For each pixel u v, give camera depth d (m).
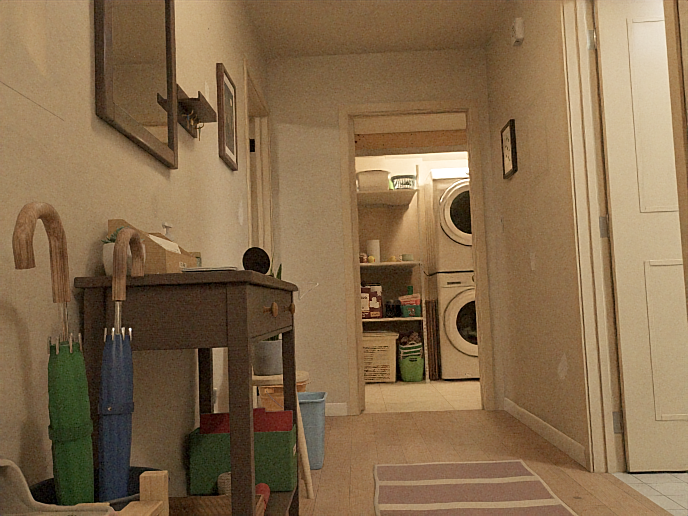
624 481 2.466
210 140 2.509
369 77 4.322
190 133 2.175
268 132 4.270
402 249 6.549
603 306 2.635
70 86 1.266
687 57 1.764
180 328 1.225
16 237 0.783
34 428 1.074
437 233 5.818
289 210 4.271
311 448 2.812
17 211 1.047
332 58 4.338
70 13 1.281
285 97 4.327
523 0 3.351
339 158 4.288
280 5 3.601
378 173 5.843
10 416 1.002
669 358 2.577
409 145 5.569
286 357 2.075
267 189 4.237
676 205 2.617
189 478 2.012
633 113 2.650
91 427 0.904
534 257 3.331
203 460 1.925
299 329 4.213
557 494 2.334
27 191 1.082
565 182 2.804
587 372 2.630
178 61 2.083
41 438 1.096
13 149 1.043
